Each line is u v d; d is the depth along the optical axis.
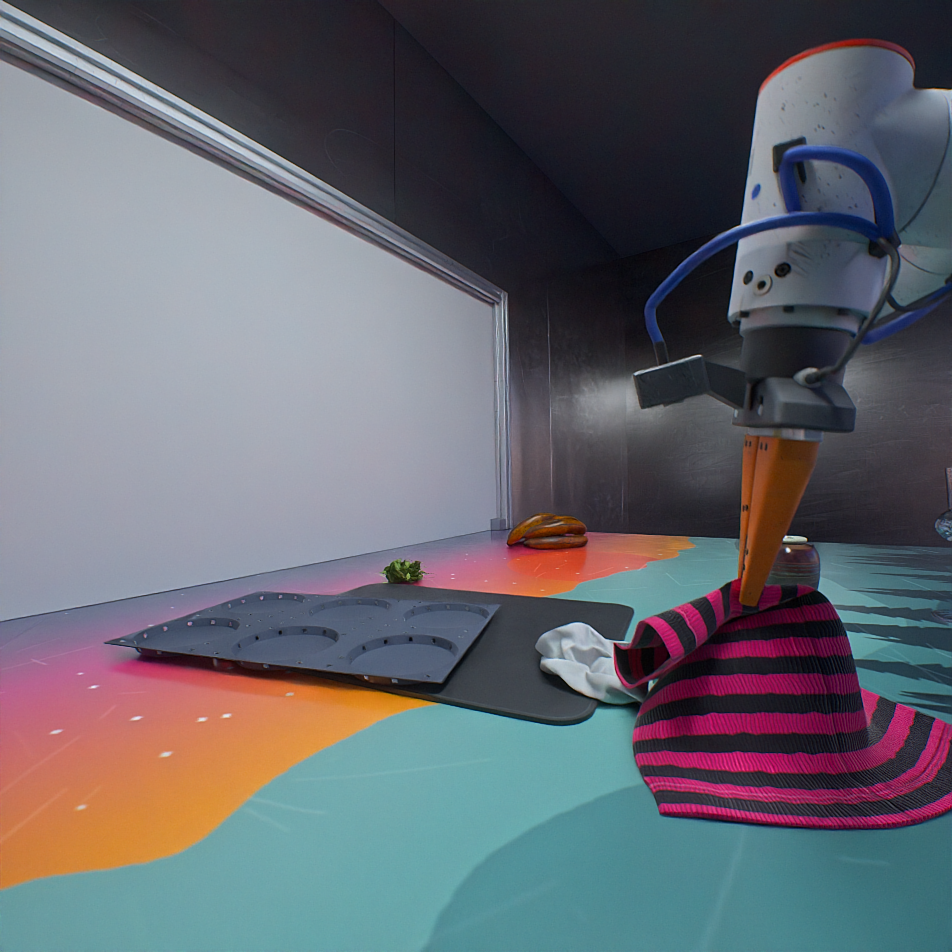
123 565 0.690
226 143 0.783
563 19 1.280
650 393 0.293
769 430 0.293
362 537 1.090
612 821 0.231
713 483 2.541
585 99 1.582
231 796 0.252
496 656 0.446
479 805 0.246
